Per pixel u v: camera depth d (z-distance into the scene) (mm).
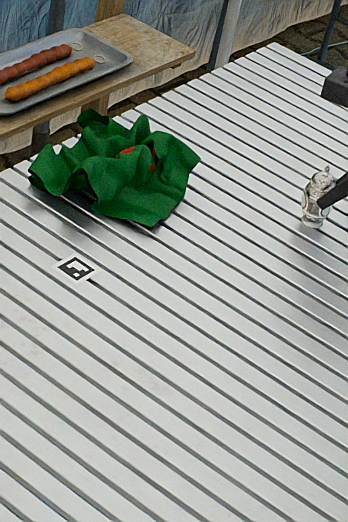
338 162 1987
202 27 3908
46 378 1469
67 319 1551
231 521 1319
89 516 1291
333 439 1456
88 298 1593
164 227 1752
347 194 1726
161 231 1743
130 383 1486
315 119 2092
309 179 1936
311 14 4480
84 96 2490
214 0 3889
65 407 1421
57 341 1513
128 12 3509
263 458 1407
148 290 1627
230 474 1378
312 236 1798
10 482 1311
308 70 2242
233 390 1495
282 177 1923
